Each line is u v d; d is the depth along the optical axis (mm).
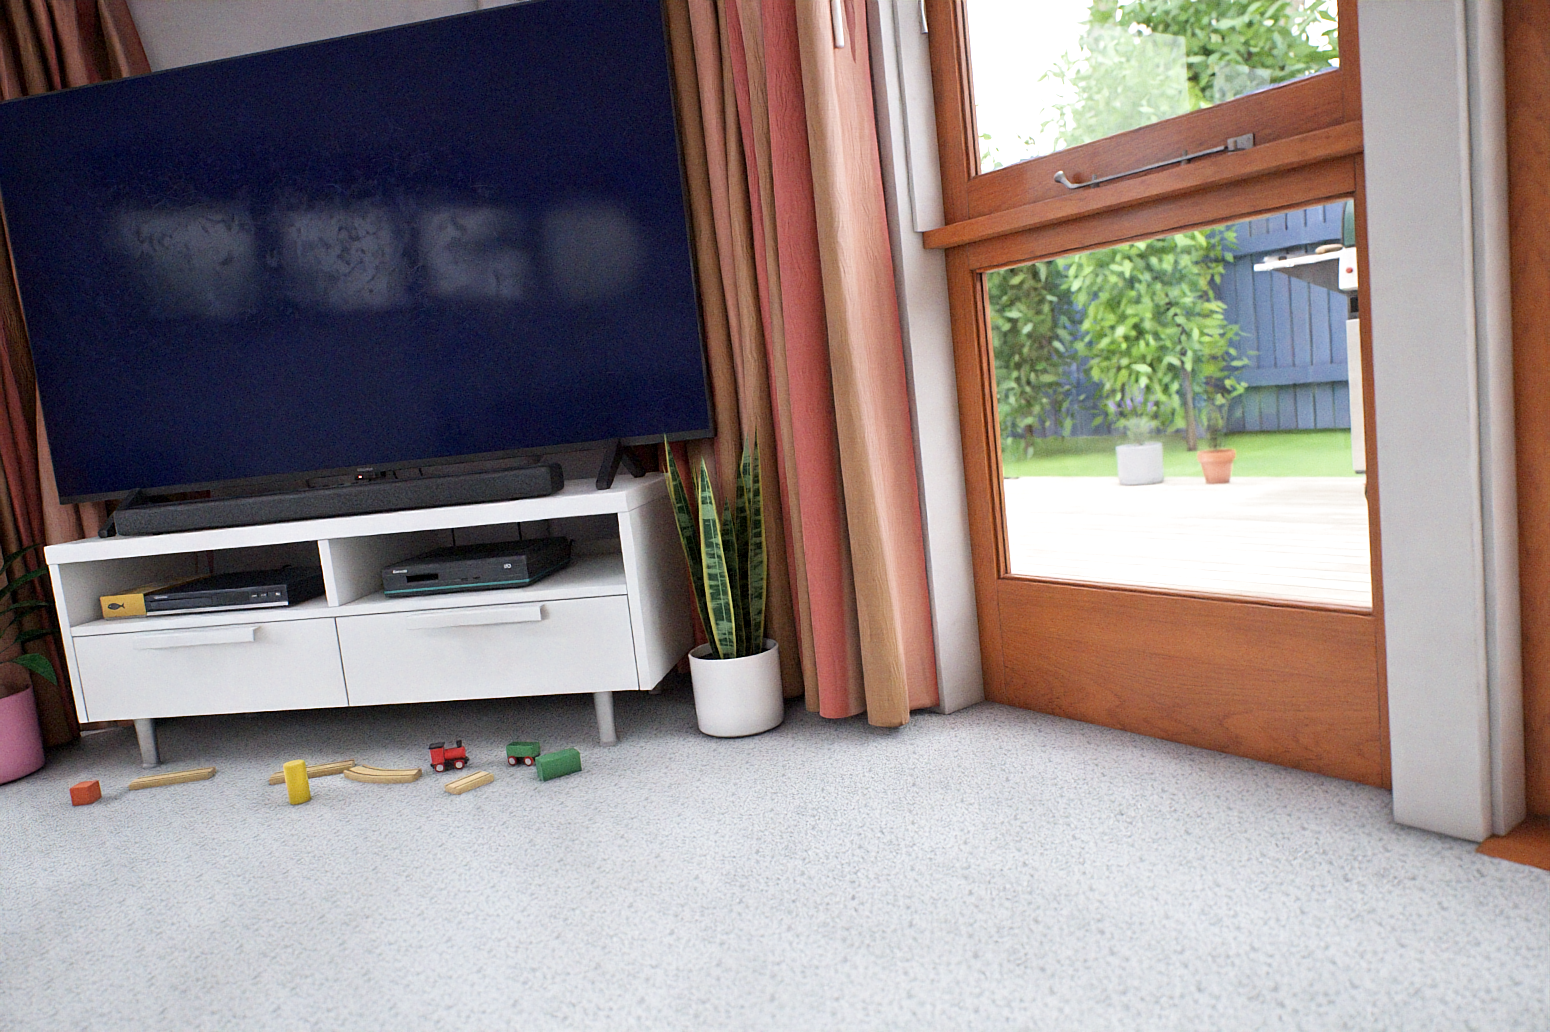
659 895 1370
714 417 2048
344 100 2070
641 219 1999
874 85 1846
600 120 1988
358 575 2093
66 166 2195
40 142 2198
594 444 2076
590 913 1342
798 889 1344
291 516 2029
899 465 1896
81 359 2250
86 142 2180
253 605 2085
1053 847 1380
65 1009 1251
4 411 2298
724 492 2070
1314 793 1453
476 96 2023
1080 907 1224
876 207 1832
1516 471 1260
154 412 2236
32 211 2223
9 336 2308
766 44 1785
